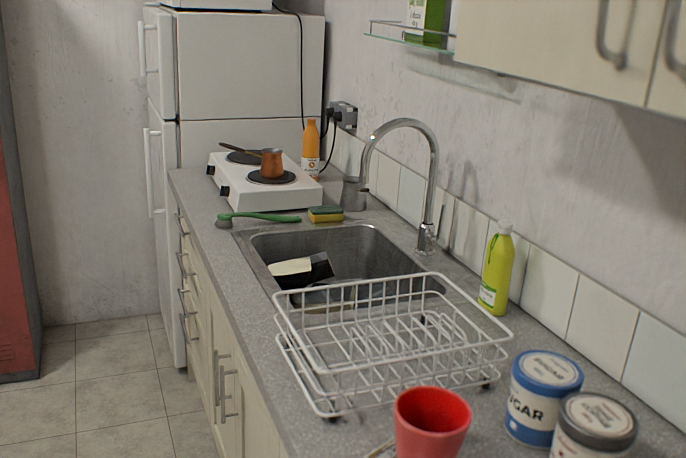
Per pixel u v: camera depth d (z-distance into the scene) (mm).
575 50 744
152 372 2582
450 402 875
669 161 976
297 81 2285
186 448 2172
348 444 928
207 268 1531
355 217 1844
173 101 2148
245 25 2141
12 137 2385
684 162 950
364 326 1256
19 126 2509
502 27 871
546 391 888
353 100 2144
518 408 930
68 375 2524
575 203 1186
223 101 2212
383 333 1195
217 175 2028
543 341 1235
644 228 1036
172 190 2098
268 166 1868
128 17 2511
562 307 1232
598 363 1151
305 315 1281
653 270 1025
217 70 2163
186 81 2138
